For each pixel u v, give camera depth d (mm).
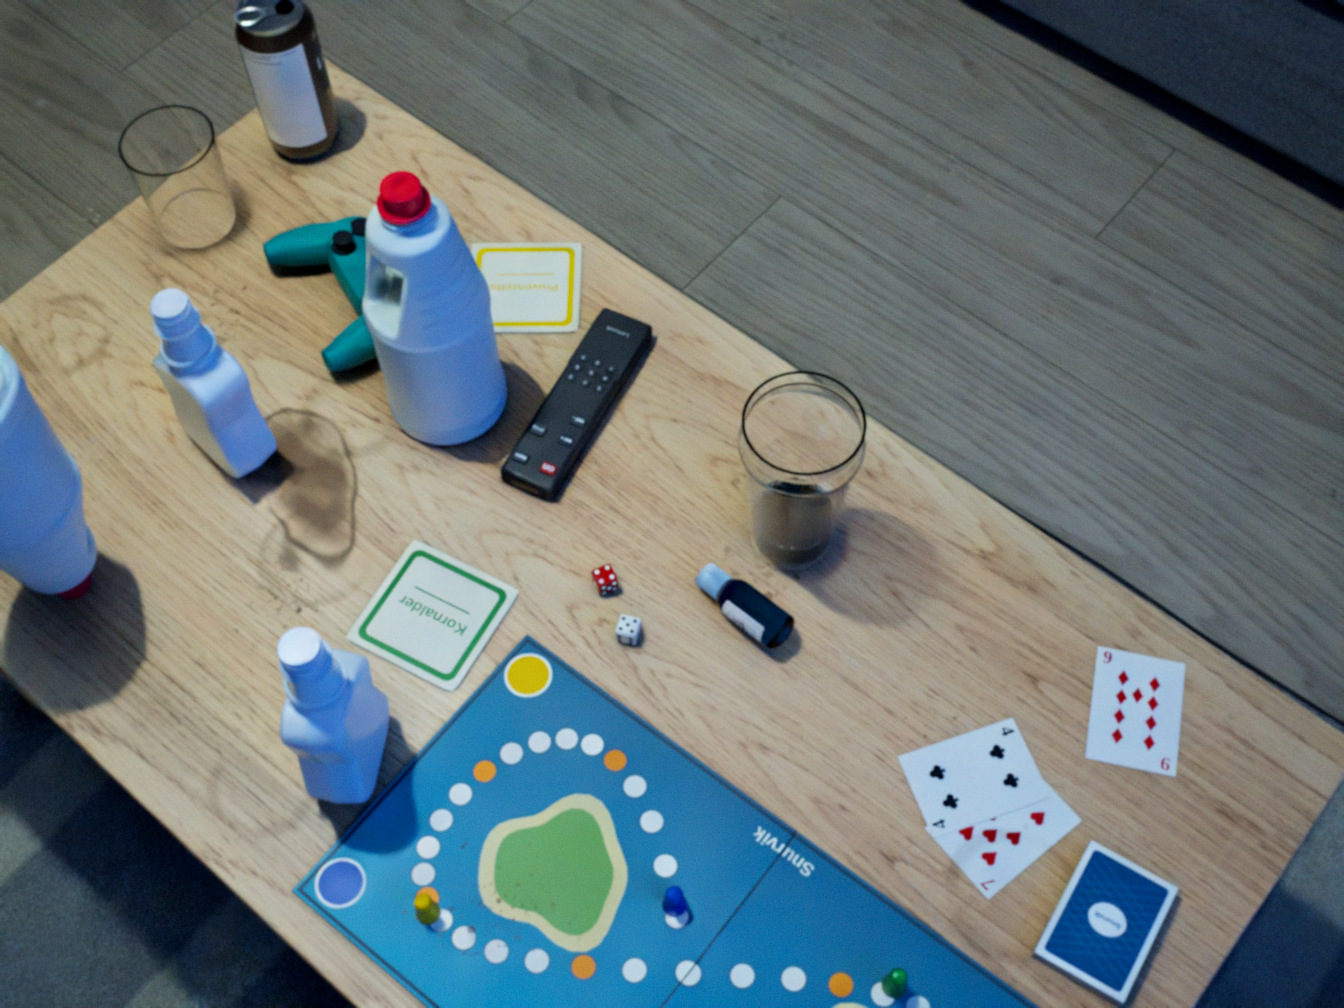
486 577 1162
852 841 1060
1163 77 1893
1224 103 1858
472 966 1017
